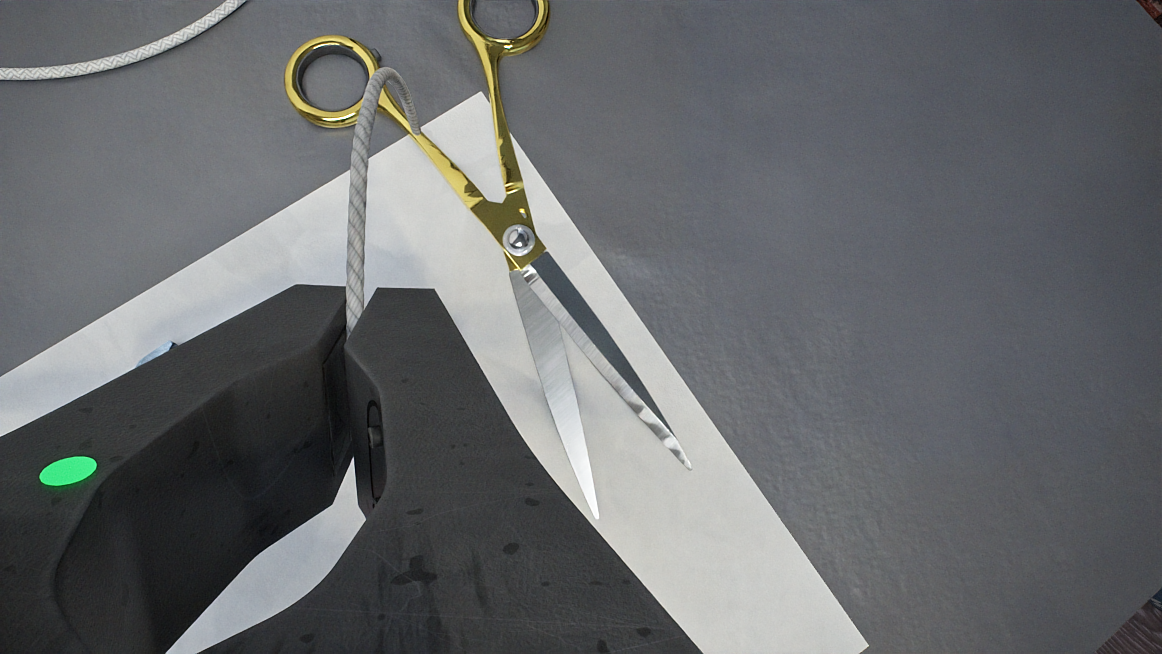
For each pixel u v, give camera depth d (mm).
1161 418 276
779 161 281
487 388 100
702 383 266
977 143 288
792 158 281
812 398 268
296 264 262
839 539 261
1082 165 289
